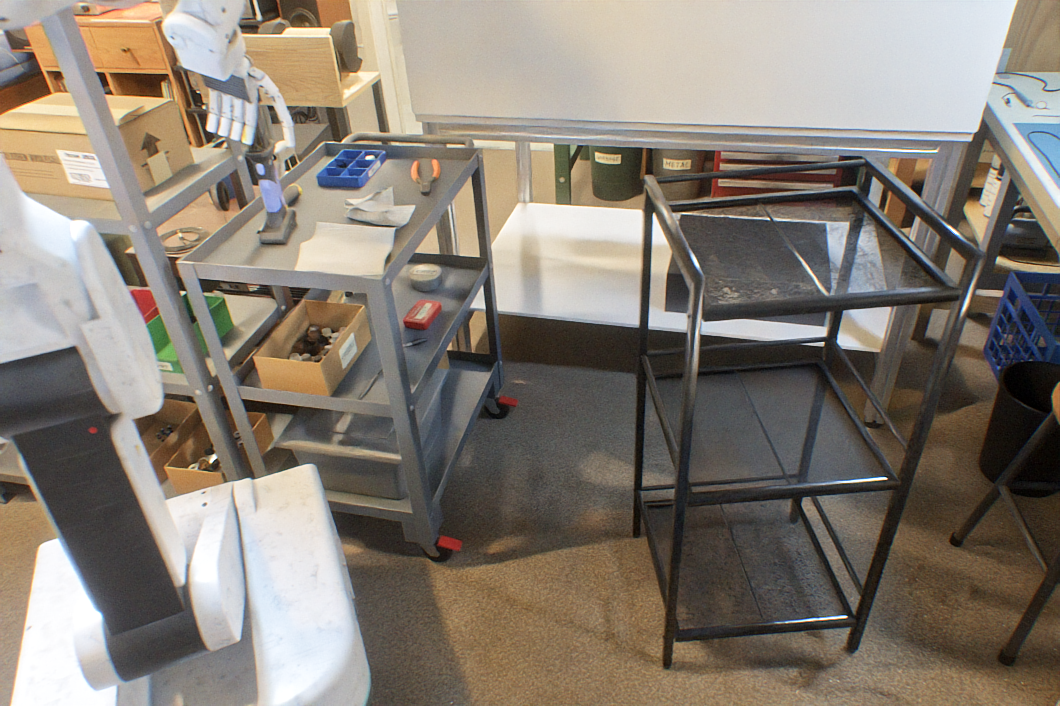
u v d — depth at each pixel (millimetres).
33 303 863
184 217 2171
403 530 1728
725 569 1757
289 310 2006
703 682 1541
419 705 1536
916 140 1653
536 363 2436
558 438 2146
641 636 1631
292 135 1253
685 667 1569
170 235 2074
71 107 1507
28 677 1217
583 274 2410
